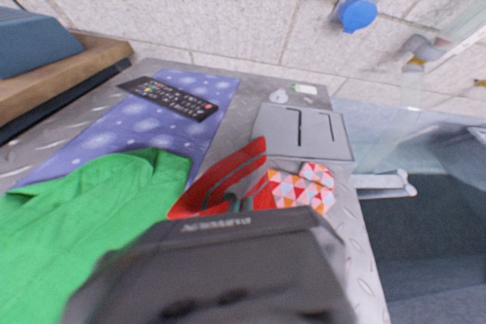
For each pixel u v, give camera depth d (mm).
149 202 189
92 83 334
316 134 351
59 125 244
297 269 64
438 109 695
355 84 536
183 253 70
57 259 144
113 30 357
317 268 64
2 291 127
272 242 78
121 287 55
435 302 343
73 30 357
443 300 349
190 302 50
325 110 411
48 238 151
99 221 168
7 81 232
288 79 494
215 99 359
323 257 70
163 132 274
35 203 164
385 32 378
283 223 90
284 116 368
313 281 59
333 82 525
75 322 59
